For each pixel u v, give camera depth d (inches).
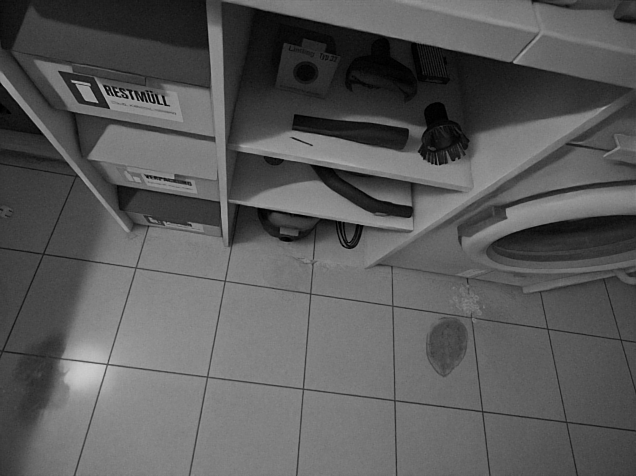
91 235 42.44
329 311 42.80
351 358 40.93
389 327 43.05
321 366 40.10
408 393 40.25
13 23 17.62
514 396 41.81
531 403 41.76
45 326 37.78
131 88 20.61
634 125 17.68
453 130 23.22
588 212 23.41
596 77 13.49
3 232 41.13
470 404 40.73
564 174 22.52
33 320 37.85
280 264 44.34
